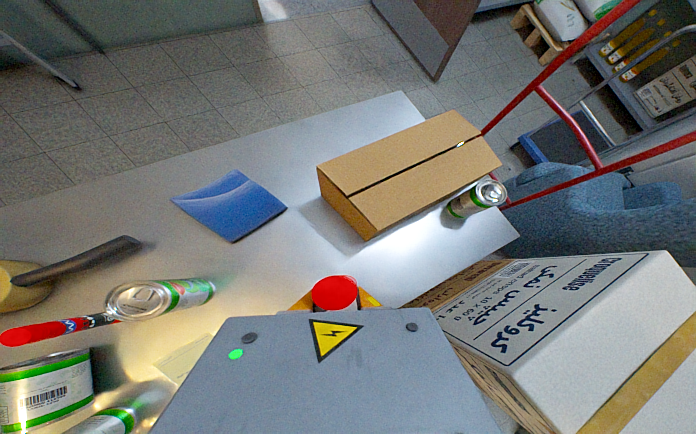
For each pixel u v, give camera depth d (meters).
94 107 1.103
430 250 0.485
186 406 0.065
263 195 0.375
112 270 0.356
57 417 0.278
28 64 1.065
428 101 1.550
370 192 0.328
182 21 1.184
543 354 0.239
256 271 0.403
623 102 1.846
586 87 1.937
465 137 0.373
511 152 1.659
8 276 0.292
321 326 0.100
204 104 1.219
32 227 0.341
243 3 1.230
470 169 0.377
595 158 0.528
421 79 1.560
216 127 1.218
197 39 1.254
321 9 1.454
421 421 0.067
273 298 0.403
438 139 0.364
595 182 1.158
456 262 0.495
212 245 0.392
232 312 0.386
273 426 0.062
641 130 2.031
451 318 0.414
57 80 1.083
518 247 1.284
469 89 1.645
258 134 0.434
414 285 0.467
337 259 0.438
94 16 1.029
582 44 0.422
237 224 0.372
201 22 1.223
